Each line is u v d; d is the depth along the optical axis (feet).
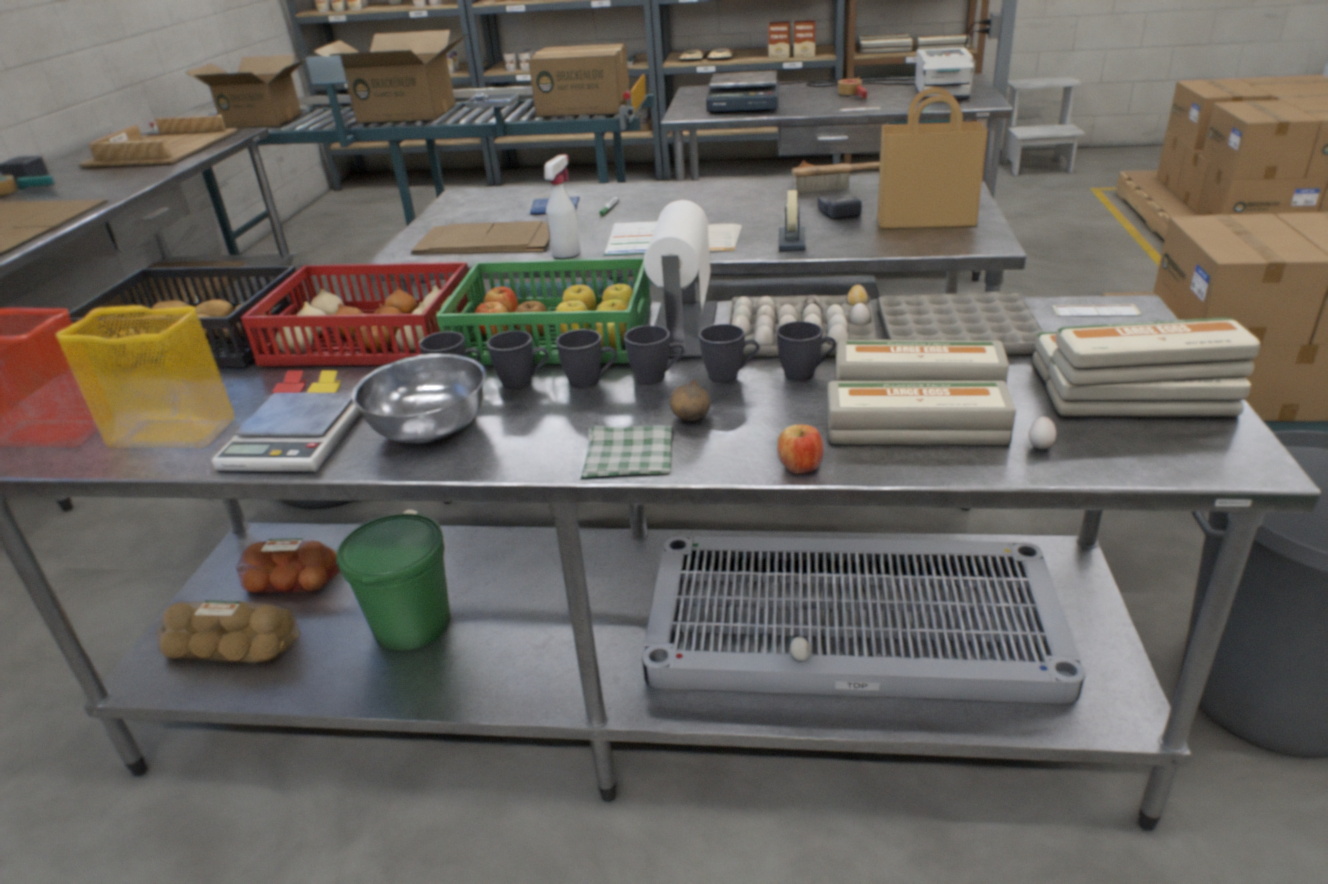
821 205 9.137
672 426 5.570
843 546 7.501
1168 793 6.114
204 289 7.428
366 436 5.698
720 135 19.543
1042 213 16.923
